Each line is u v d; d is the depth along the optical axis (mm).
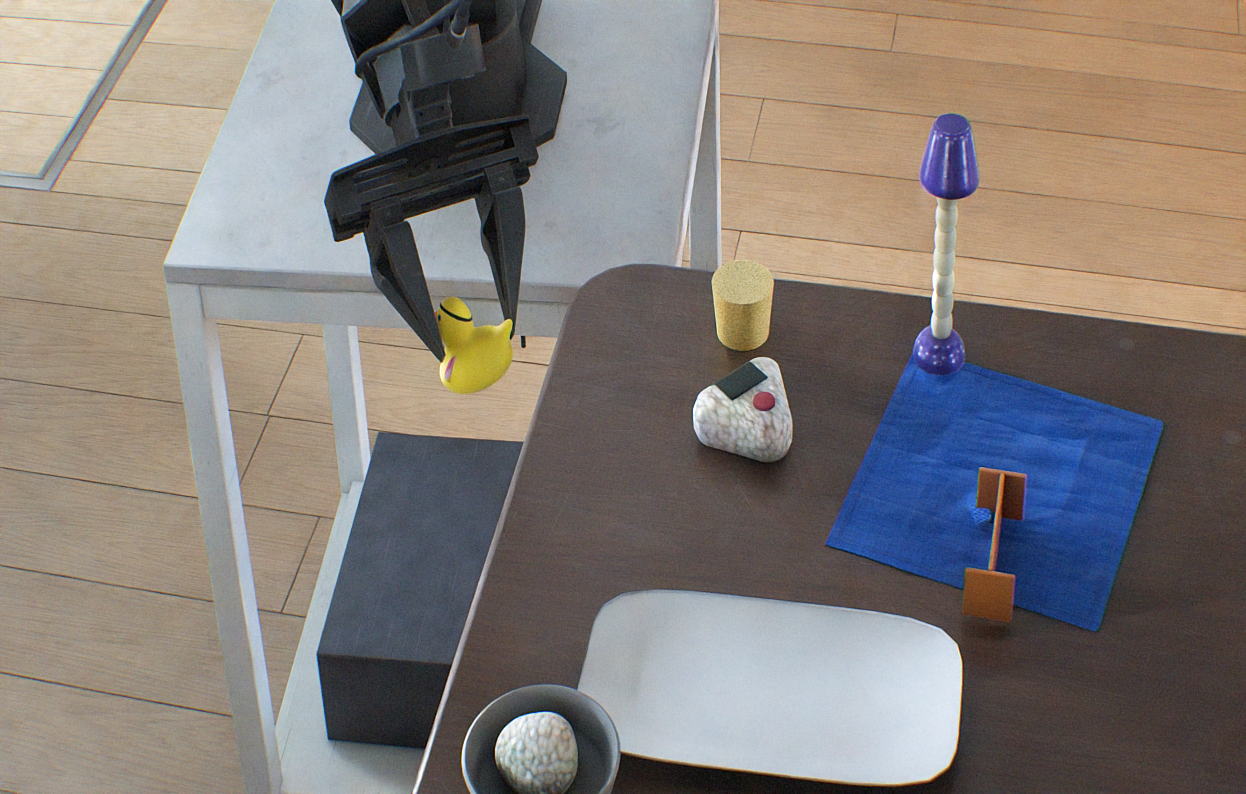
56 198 3343
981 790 1391
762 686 1452
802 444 1634
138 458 2901
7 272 3213
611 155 2025
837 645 1473
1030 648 1477
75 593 2723
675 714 1437
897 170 3293
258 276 1930
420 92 1459
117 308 3136
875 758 1401
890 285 3097
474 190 1517
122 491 2855
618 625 1489
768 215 3224
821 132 3372
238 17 3698
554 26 2191
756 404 1609
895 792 1394
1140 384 1666
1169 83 3439
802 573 1538
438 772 1423
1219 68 3465
